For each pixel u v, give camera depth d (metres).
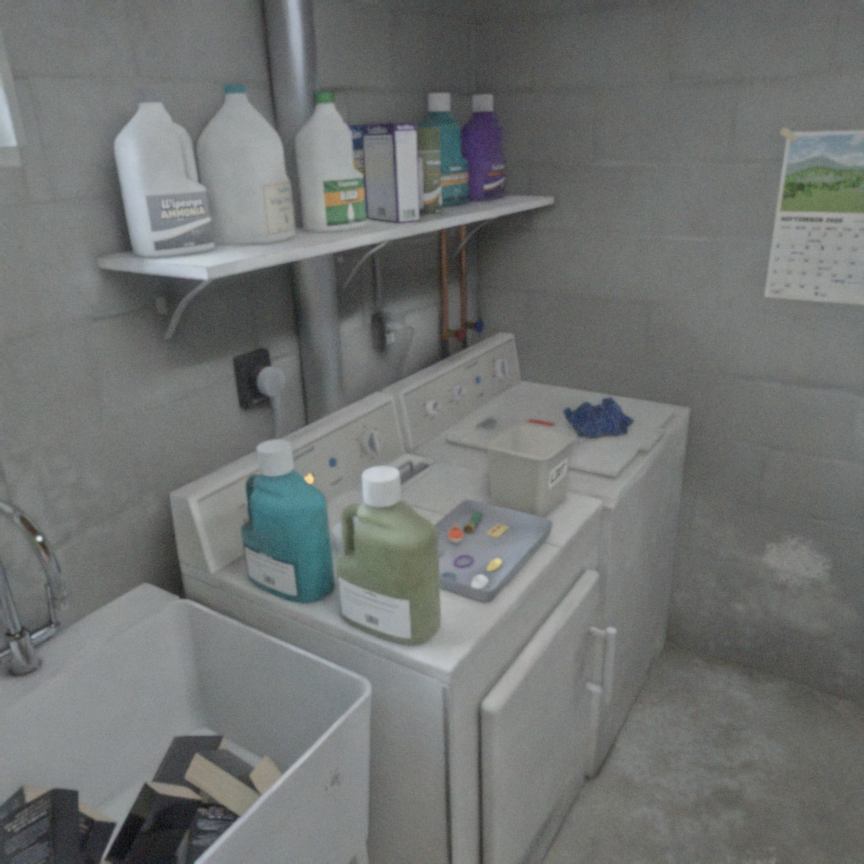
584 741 1.817
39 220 1.241
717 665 2.503
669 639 2.618
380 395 1.939
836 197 1.887
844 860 1.829
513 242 2.421
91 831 1.092
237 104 1.365
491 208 1.956
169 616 1.467
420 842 1.383
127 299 1.409
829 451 2.109
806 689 2.384
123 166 1.246
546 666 1.463
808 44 1.812
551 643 1.463
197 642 1.491
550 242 2.352
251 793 1.283
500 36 2.215
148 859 1.187
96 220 1.327
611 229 2.232
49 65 1.209
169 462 1.564
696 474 2.351
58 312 1.298
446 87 2.179
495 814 1.378
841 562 2.198
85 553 1.431
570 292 2.373
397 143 1.609
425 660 1.204
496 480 1.640
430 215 1.809
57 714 1.287
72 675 1.302
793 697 2.353
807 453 2.147
